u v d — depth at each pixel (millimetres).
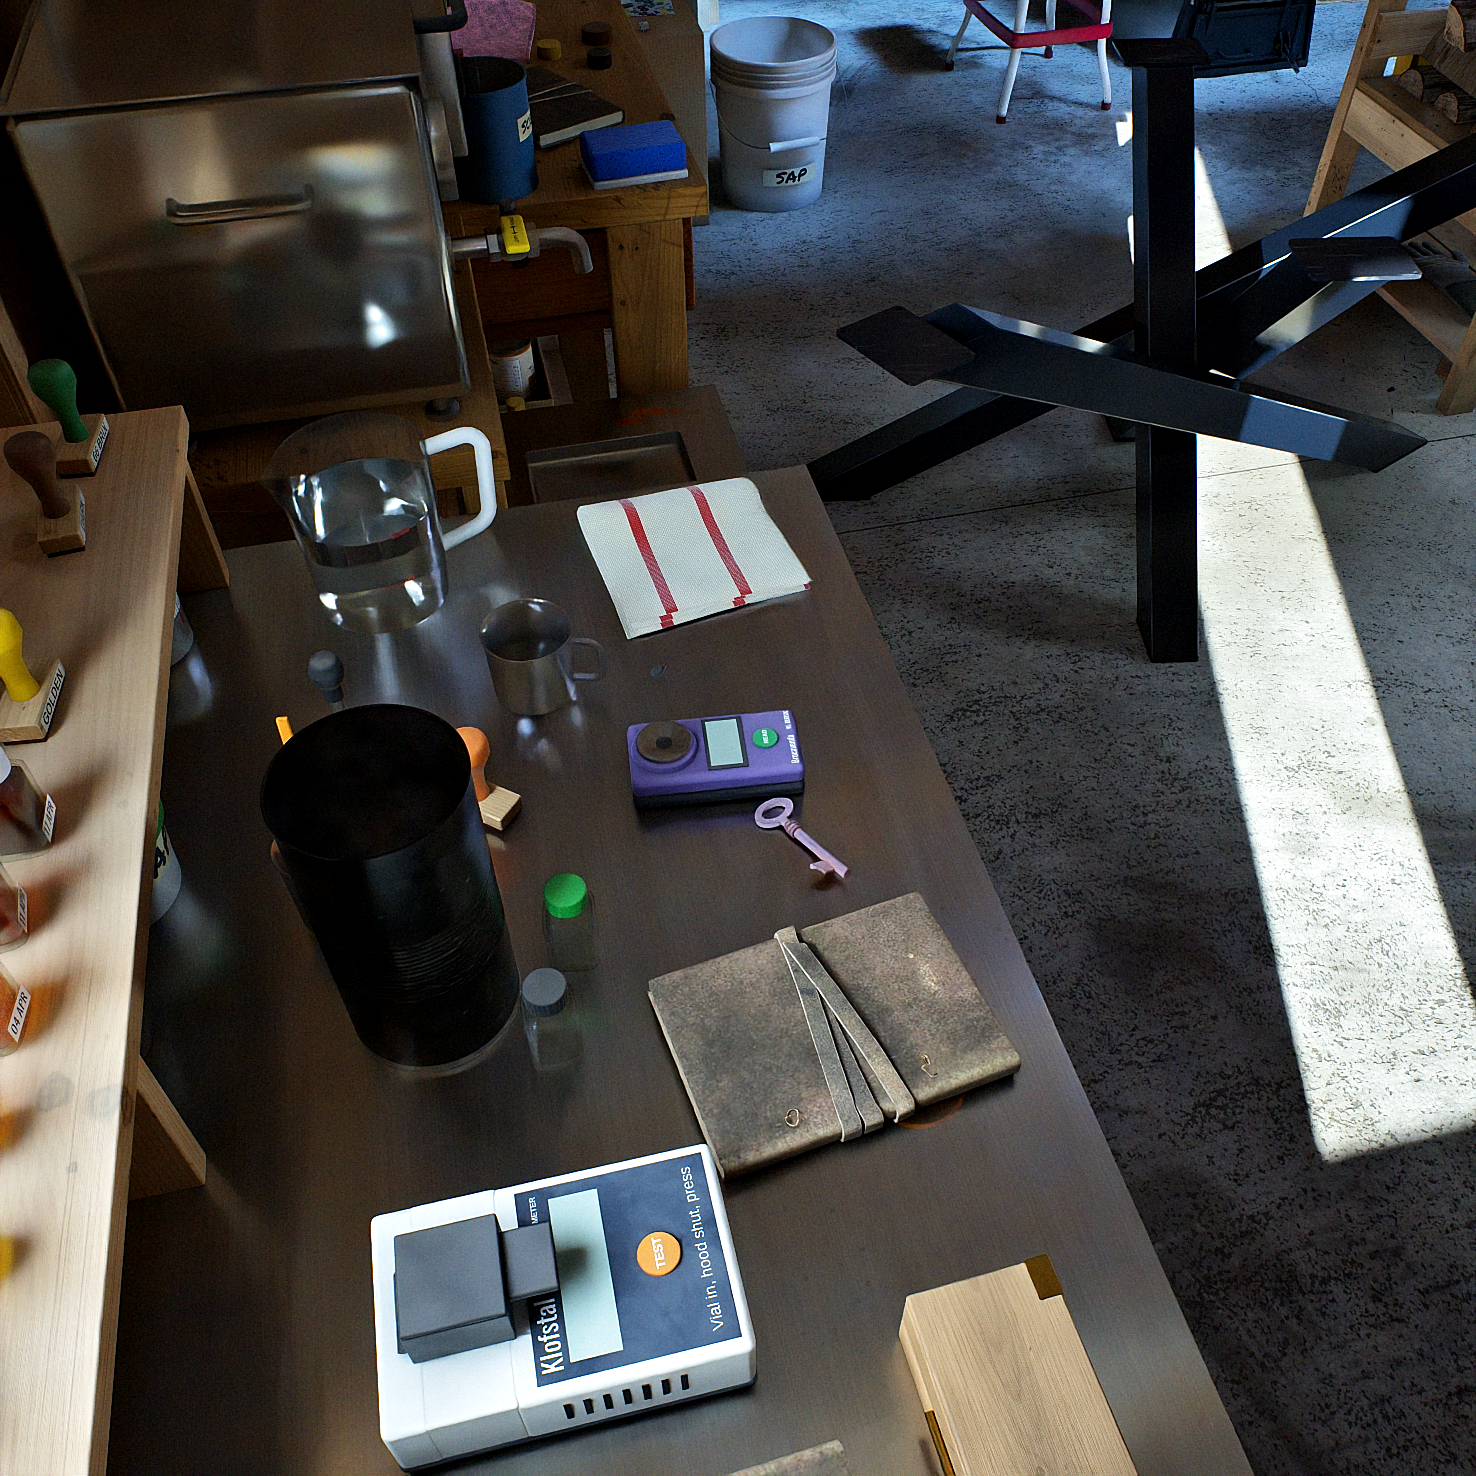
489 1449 629
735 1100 738
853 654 1006
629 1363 611
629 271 1586
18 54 1008
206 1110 757
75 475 900
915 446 2503
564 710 968
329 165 1017
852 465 2537
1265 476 2637
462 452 1183
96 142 969
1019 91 3891
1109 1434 595
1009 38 3620
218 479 1156
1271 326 1951
